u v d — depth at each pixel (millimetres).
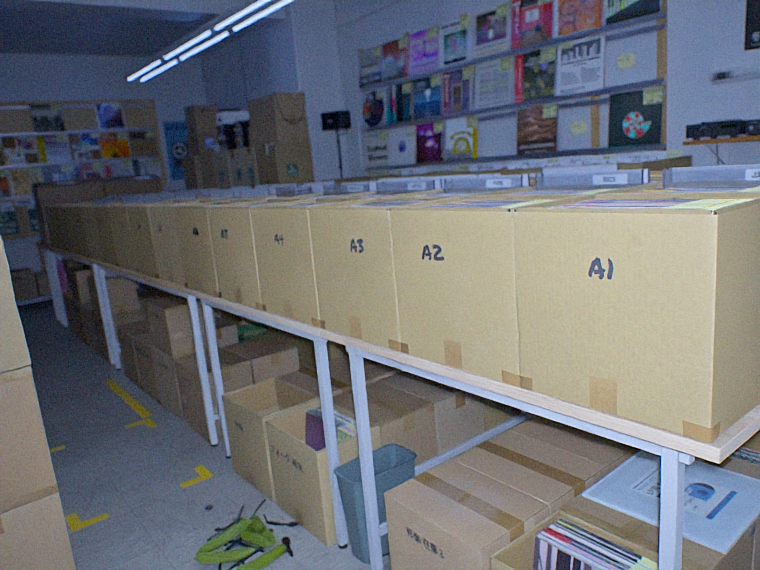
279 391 2505
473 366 1200
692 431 862
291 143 4762
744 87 2878
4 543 1570
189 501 2242
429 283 1256
